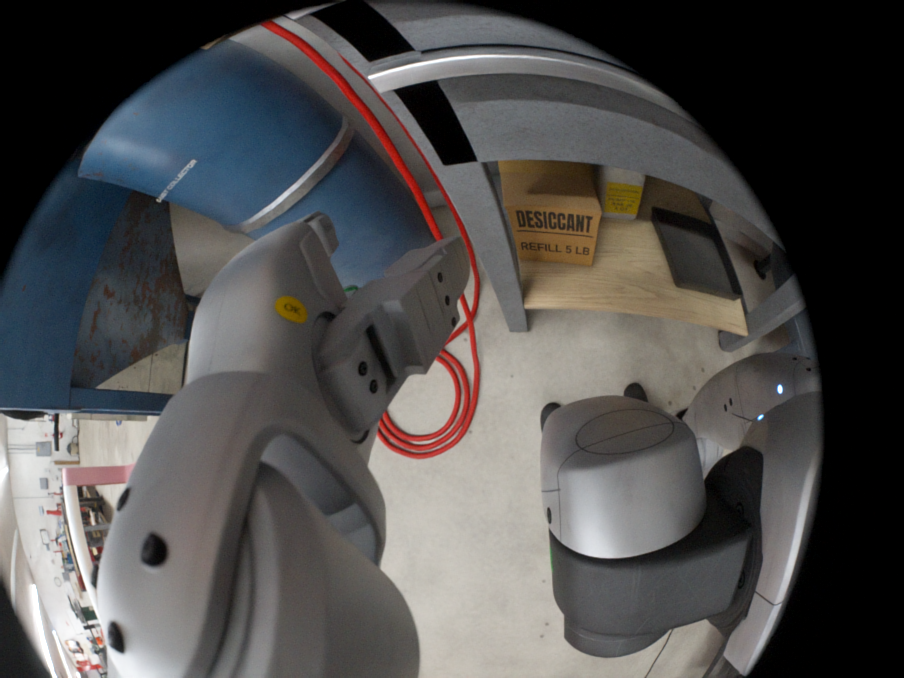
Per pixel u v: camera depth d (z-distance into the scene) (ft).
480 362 2.675
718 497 0.274
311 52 0.398
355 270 1.962
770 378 0.288
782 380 0.224
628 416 0.430
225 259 3.745
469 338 2.714
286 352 0.206
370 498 0.210
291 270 0.244
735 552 0.170
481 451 2.668
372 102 1.327
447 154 0.678
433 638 2.801
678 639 1.594
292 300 0.229
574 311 2.311
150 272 1.637
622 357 2.138
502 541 2.569
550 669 2.251
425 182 2.438
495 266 1.427
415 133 0.590
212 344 0.210
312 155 0.995
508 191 1.284
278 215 1.223
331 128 0.954
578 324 2.302
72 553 5.070
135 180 0.576
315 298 0.261
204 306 0.233
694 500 0.264
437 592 2.802
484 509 2.646
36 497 10.180
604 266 1.628
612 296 1.624
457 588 2.722
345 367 0.247
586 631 0.354
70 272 0.694
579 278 1.719
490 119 0.488
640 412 0.425
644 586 0.265
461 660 2.662
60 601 9.677
